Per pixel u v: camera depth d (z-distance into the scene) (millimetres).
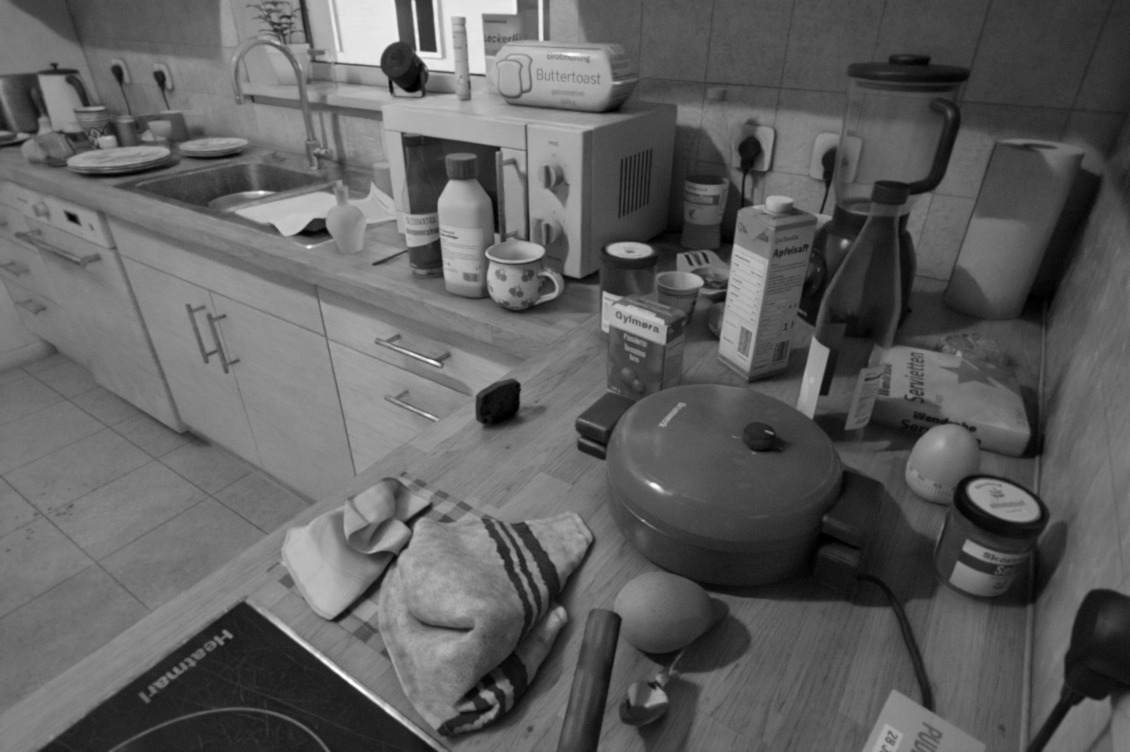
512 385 758
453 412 786
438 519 622
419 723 450
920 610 535
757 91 1209
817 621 525
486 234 1032
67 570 1732
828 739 441
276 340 1490
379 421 1385
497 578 510
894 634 515
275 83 2043
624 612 480
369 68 1983
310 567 564
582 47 1093
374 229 1402
